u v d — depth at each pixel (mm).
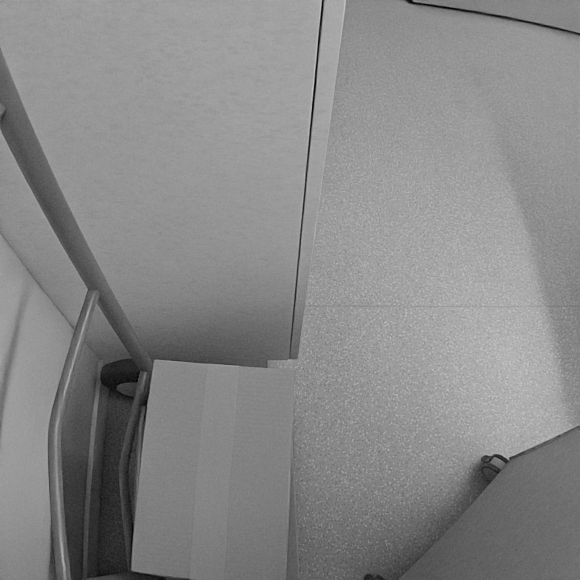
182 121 491
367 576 943
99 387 1072
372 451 1107
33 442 740
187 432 654
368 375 1194
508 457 1105
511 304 1304
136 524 588
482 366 1216
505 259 1372
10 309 686
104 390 1102
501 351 1237
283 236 680
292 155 541
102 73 427
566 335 1266
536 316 1290
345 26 1873
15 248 686
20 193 575
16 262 705
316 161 552
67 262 726
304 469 1081
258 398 683
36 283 780
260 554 583
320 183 586
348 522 1027
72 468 901
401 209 1433
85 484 963
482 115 1660
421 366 1210
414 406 1161
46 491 768
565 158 1594
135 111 474
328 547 999
